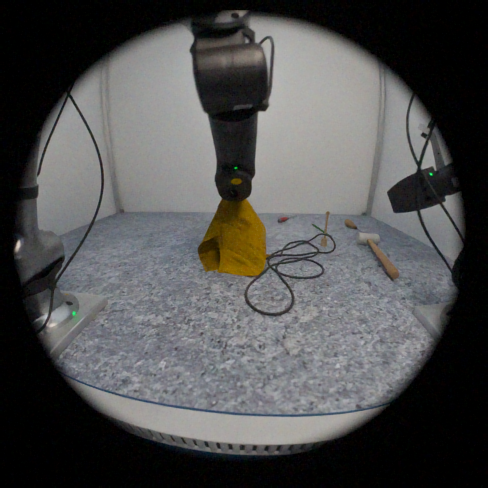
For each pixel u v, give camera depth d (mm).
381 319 303
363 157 902
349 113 841
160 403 191
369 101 812
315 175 951
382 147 853
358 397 189
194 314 328
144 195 1047
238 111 224
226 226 459
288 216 965
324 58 767
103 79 836
